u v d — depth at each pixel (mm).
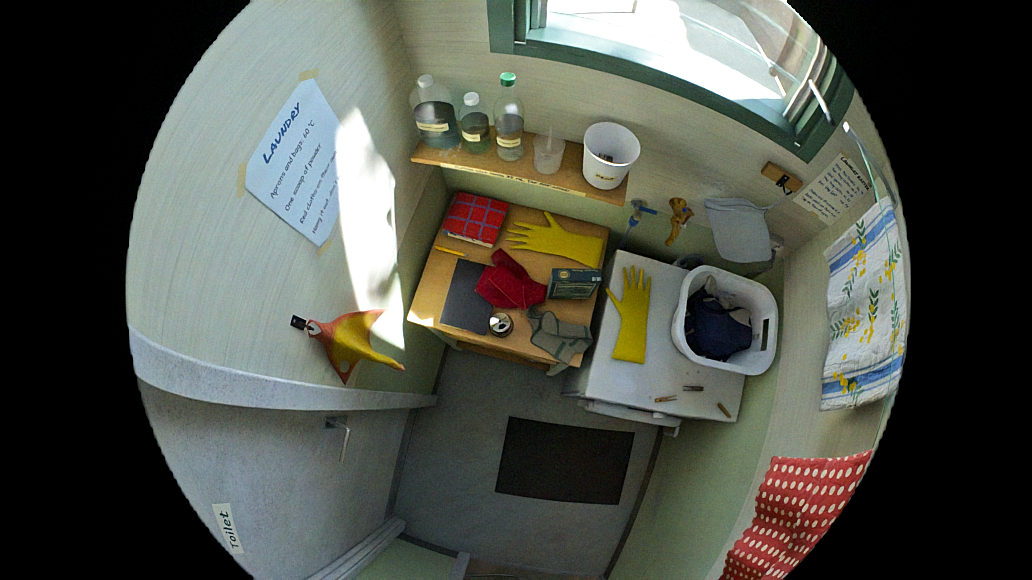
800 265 895
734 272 1253
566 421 1866
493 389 1918
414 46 650
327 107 499
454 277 1167
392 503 1630
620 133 763
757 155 664
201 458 323
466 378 1935
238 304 418
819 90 369
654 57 568
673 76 557
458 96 810
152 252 191
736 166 737
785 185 679
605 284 1301
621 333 1130
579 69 639
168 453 187
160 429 190
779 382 881
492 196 1276
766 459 786
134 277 141
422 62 702
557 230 1230
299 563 611
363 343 909
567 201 1175
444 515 1702
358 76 546
